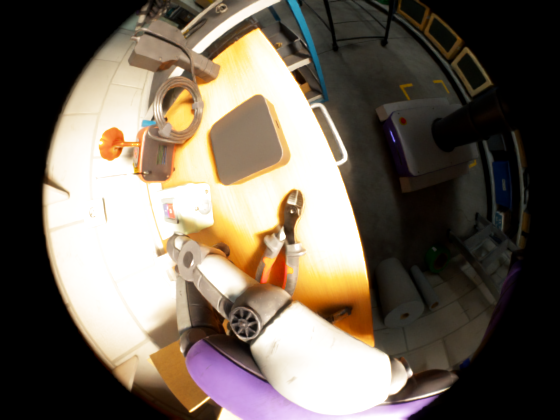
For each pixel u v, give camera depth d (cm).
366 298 18.2
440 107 40.6
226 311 5.9
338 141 23.0
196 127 22.7
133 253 30.0
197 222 21.6
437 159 49.6
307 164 18.3
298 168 18.8
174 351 15.0
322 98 77.3
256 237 23.0
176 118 27.0
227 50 18.9
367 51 65.8
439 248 68.0
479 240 39.9
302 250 18.9
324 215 18.6
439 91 50.4
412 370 19.1
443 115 41.2
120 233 27.2
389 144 73.0
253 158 17.6
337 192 17.6
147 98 36.4
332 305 20.4
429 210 76.1
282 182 19.9
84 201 14.8
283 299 6.4
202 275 7.3
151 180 23.2
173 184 30.2
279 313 5.6
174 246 9.4
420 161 54.5
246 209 22.7
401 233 87.3
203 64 16.3
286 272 19.5
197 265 7.8
